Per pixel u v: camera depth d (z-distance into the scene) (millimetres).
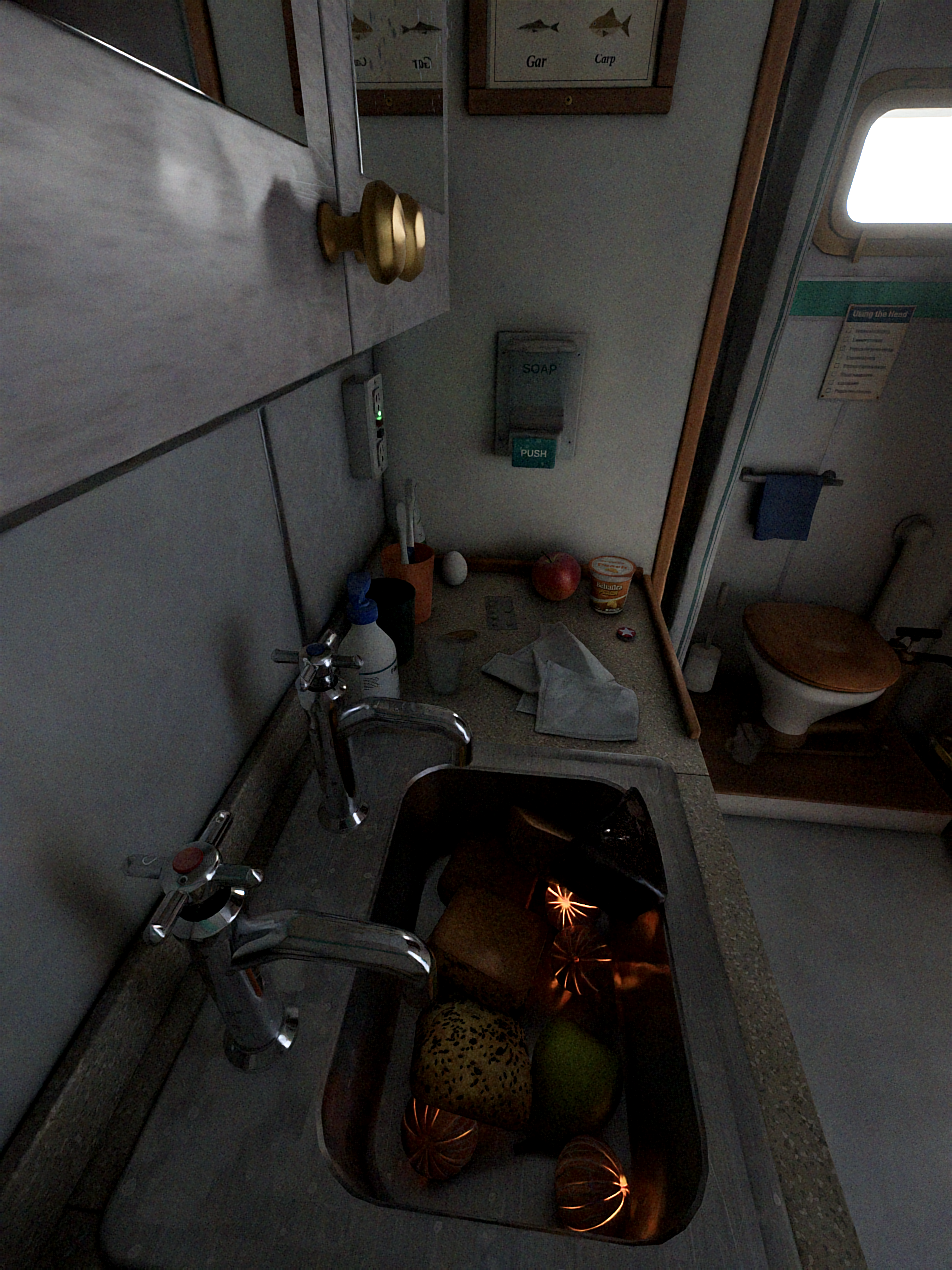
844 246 1275
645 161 653
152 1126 333
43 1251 294
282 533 546
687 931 435
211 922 280
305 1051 366
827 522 1628
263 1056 356
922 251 1267
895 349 1375
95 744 324
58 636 293
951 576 1678
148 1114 341
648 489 860
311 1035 374
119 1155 325
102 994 341
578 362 767
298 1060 362
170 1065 361
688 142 640
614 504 879
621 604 828
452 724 438
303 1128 334
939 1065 1093
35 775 285
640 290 721
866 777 1571
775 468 1561
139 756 363
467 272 730
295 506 576
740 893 465
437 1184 408
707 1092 351
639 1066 448
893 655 1423
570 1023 442
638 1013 467
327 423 648
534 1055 436
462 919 481
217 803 464
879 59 1119
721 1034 377
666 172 656
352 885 463
